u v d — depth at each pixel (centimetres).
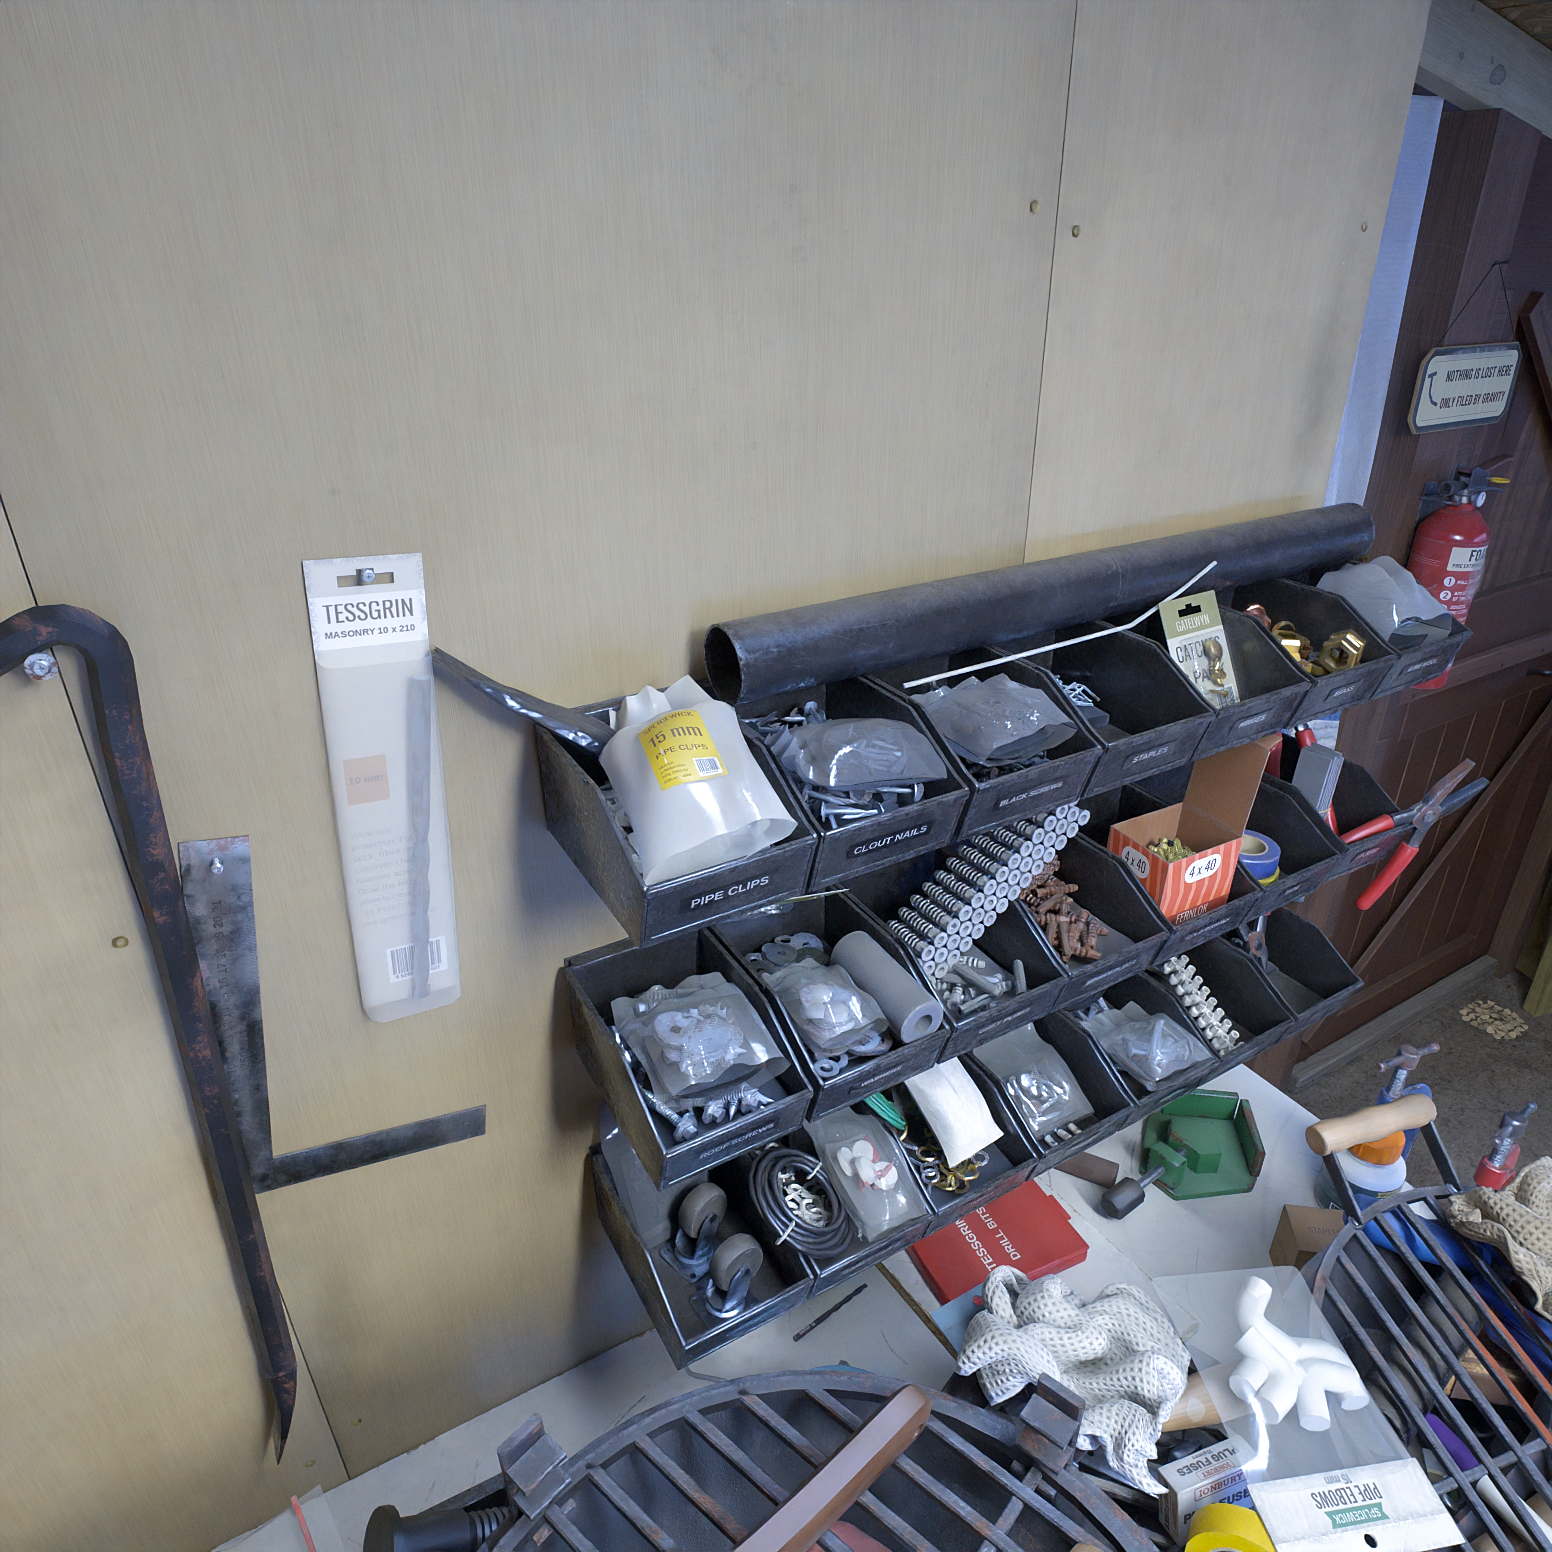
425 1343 77.5
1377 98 76.7
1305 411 86.6
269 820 56.1
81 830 51.5
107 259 43.2
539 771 63.3
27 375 43.3
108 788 51.4
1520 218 156.9
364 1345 74.5
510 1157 74.5
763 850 53.7
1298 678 74.0
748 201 56.0
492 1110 71.9
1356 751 194.5
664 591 62.8
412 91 46.3
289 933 59.2
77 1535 68.2
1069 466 75.5
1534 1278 68.4
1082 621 74.3
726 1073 63.0
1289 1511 57.0
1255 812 92.7
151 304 44.6
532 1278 80.6
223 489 48.8
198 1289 65.5
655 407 58.0
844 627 63.4
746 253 57.1
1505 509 200.2
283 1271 68.3
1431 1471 74.3
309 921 59.6
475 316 51.4
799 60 54.4
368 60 45.0
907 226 61.4
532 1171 76.1
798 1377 51.4
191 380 46.4
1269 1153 107.0
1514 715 239.0
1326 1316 76.9
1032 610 70.2
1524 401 188.5
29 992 53.2
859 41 55.6
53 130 40.7
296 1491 76.8
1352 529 86.0
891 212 60.5
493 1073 70.7
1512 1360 72.9
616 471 58.3
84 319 43.6
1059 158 64.8
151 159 42.6
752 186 55.8
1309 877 85.9
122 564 47.9
